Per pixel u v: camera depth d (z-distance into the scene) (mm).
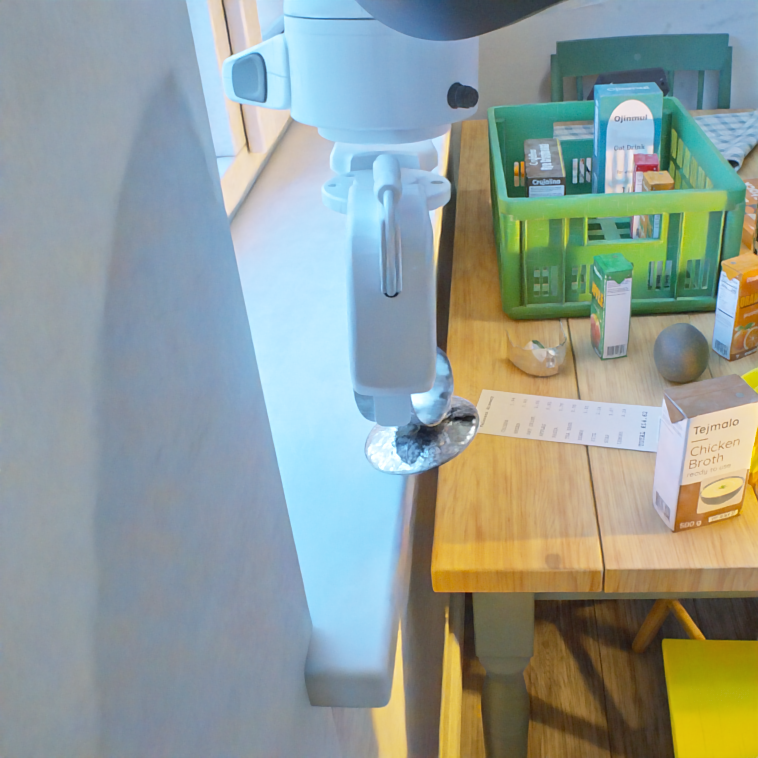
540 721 1469
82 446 200
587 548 789
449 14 248
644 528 803
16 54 172
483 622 886
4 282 168
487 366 1056
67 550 191
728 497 782
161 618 243
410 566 899
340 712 501
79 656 194
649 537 792
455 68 367
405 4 251
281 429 579
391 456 479
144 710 228
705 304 1099
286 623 384
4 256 168
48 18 185
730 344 1000
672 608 1445
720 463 755
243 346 331
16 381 172
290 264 788
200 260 284
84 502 200
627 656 1562
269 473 363
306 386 619
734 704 782
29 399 177
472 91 365
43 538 180
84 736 194
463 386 1025
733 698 788
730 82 1834
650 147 1282
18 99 173
